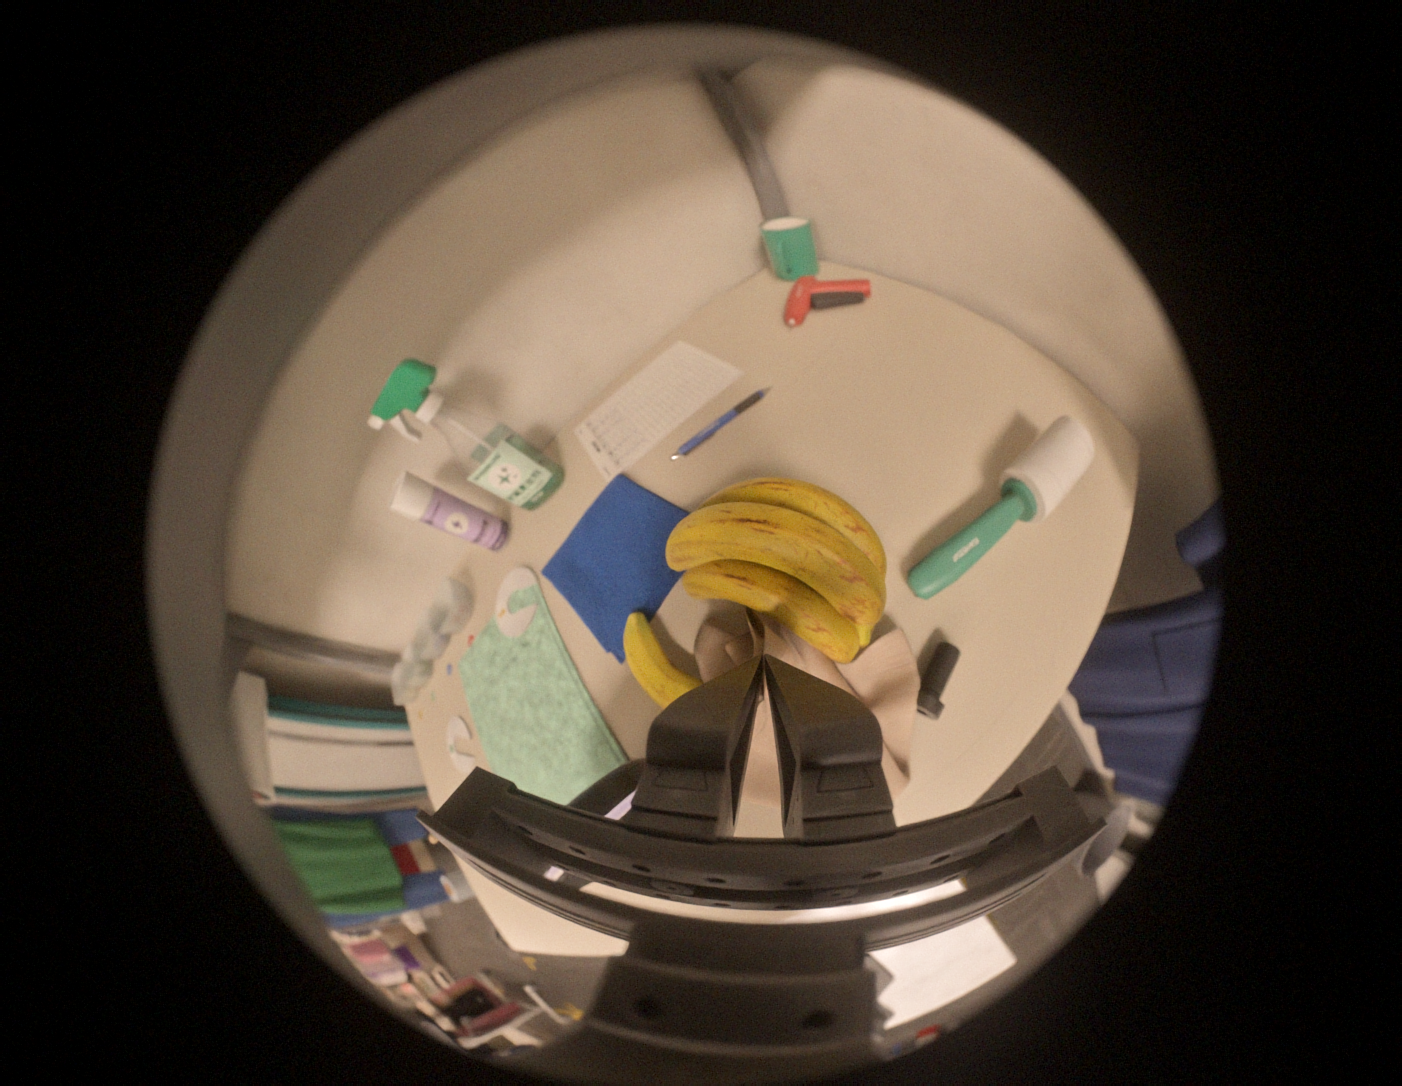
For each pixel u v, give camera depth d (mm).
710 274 375
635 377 402
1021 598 151
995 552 170
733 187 253
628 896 195
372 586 380
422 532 401
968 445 198
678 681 222
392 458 299
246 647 154
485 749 318
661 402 360
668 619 272
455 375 291
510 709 317
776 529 140
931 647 178
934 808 136
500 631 360
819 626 157
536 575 362
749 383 316
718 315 385
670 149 173
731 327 363
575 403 433
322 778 378
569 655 304
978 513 184
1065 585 130
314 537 256
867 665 180
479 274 216
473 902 1122
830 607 158
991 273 150
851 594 137
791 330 318
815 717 64
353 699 461
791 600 160
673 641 263
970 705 151
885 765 141
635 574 287
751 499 179
